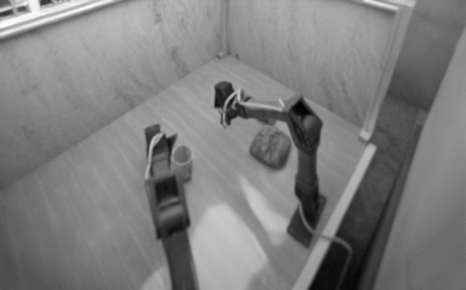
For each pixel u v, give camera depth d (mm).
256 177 1055
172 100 1437
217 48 1761
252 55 1637
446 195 293
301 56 1376
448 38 2026
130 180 1054
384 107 2329
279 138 1116
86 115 1200
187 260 631
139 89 1379
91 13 1084
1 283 788
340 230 1520
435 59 2126
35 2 1151
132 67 1308
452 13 1965
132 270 809
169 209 668
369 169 1835
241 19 1613
